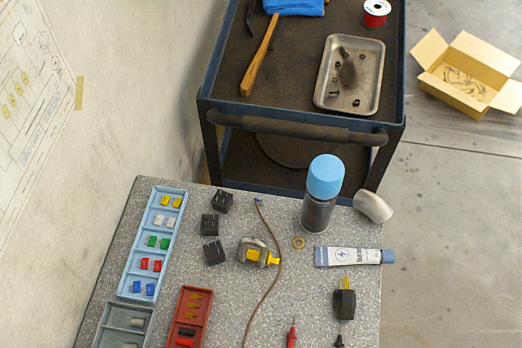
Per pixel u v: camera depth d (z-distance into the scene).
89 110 0.620
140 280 0.717
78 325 0.688
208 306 0.689
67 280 0.632
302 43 1.125
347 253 0.734
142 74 0.788
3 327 0.494
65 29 0.529
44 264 0.565
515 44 2.276
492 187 1.840
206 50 1.203
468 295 1.610
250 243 0.678
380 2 1.138
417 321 1.563
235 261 0.743
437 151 1.930
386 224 1.752
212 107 0.976
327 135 0.856
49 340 0.604
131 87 0.749
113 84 0.681
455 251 1.697
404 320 1.565
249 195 0.807
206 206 0.795
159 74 0.873
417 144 1.948
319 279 0.728
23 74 0.463
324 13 1.174
